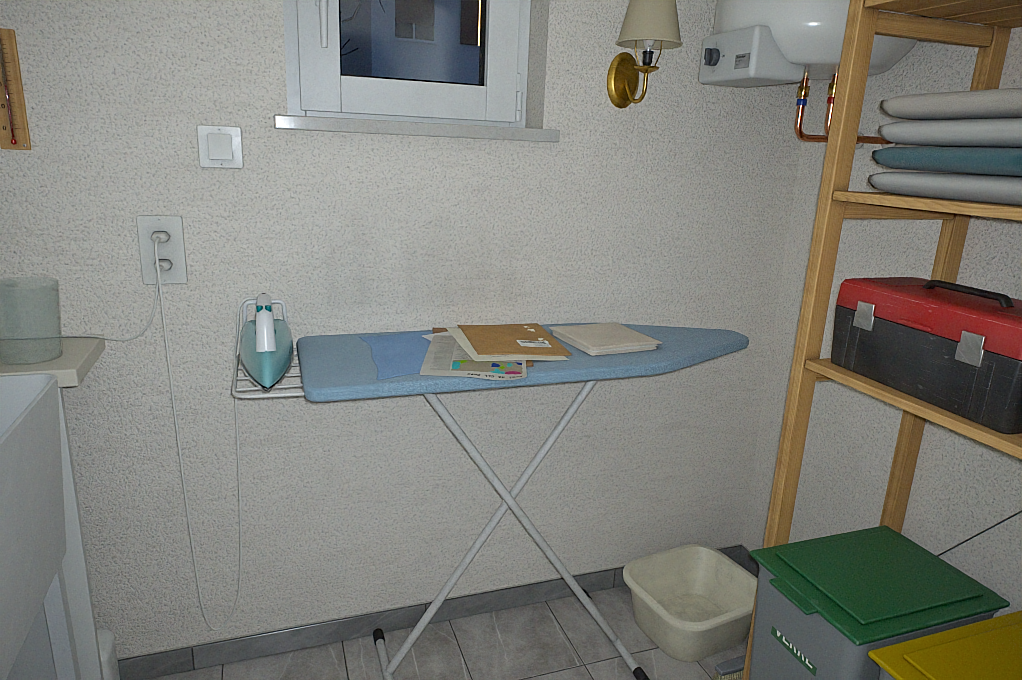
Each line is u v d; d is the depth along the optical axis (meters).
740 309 2.035
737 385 2.109
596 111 1.719
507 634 1.923
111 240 1.434
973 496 1.521
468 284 1.726
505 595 2.011
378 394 1.304
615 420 1.990
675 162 1.832
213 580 1.708
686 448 2.107
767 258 2.019
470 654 1.842
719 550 2.257
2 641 0.953
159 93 1.393
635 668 1.782
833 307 1.871
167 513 1.625
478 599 1.983
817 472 1.958
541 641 1.902
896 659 1.190
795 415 1.473
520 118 1.760
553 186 1.733
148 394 1.540
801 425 1.487
